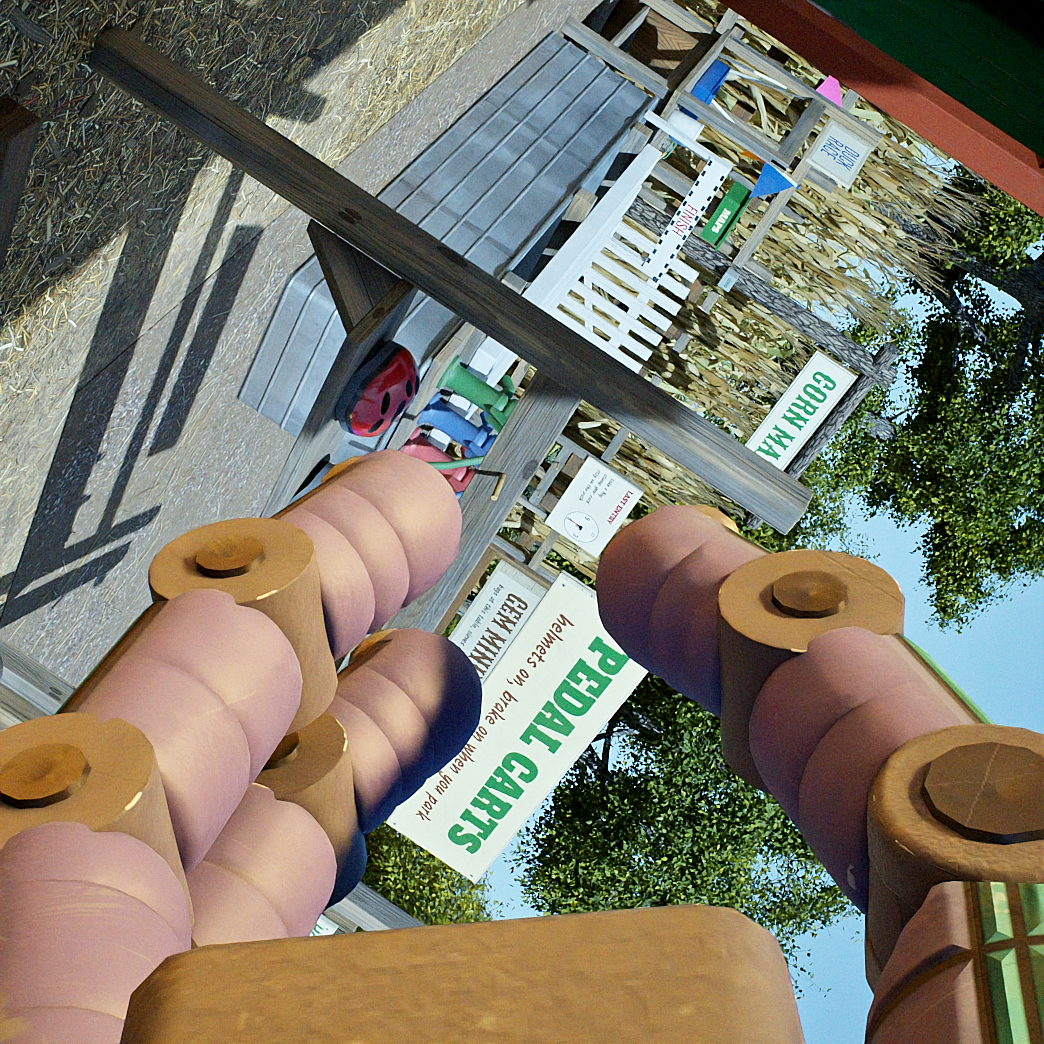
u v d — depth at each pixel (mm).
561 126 6892
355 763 115
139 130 3535
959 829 88
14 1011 73
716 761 24104
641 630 117
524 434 3204
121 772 87
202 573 105
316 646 107
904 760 93
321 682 108
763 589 110
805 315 10097
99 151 3402
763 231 9904
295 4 3966
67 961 75
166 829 89
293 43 4134
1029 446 34830
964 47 5116
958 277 37748
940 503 35324
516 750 3665
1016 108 5049
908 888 88
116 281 4003
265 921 103
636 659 120
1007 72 5123
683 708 22317
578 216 6620
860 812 94
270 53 4018
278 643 102
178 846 92
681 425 3037
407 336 5660
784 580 110
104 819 84
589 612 3347
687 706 22638
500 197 6395
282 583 103
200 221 4328
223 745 95
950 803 89
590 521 11521
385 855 19490
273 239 5116
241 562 105
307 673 107
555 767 3646
